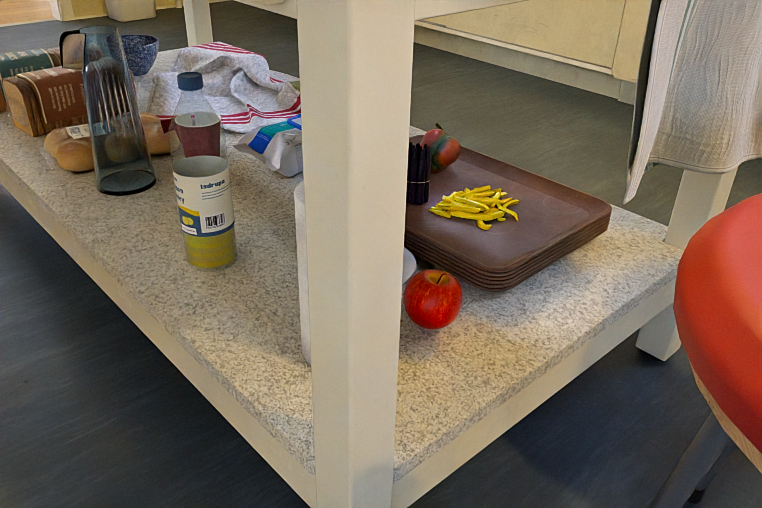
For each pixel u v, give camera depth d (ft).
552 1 8.476
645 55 2.035
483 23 9.388
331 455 2.144
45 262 4.827
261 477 3.219
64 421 3.501
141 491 3.133
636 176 2.016
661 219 5.632
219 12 12.336
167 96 5.399
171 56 6.732
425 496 3.146
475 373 2.719
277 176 4.315
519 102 8.227
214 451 3.351
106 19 11.620
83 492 3.120
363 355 1.883
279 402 2.549
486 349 2.852
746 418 0.877
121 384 3.752
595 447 3.433
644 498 3.166
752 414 0.864
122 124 3.853
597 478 3.261
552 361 2.850
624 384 3.850
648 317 3.520
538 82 8.977
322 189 1.671
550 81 9.030
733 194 6.090
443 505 3.105
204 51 6.078
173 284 3.221
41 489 3.129
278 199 4.031
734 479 3.276
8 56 5.158
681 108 2.164
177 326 2.939
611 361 4.024
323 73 1.511
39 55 5.234
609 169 6.515
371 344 1.888
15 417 3.518
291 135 4.264
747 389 0.873
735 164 2.285
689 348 1.016
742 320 0.932
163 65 6.448
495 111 7.915
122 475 3.210
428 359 2.787
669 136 2.227
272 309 3.065
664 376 3.918
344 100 1.487
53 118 4.796
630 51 7.792
